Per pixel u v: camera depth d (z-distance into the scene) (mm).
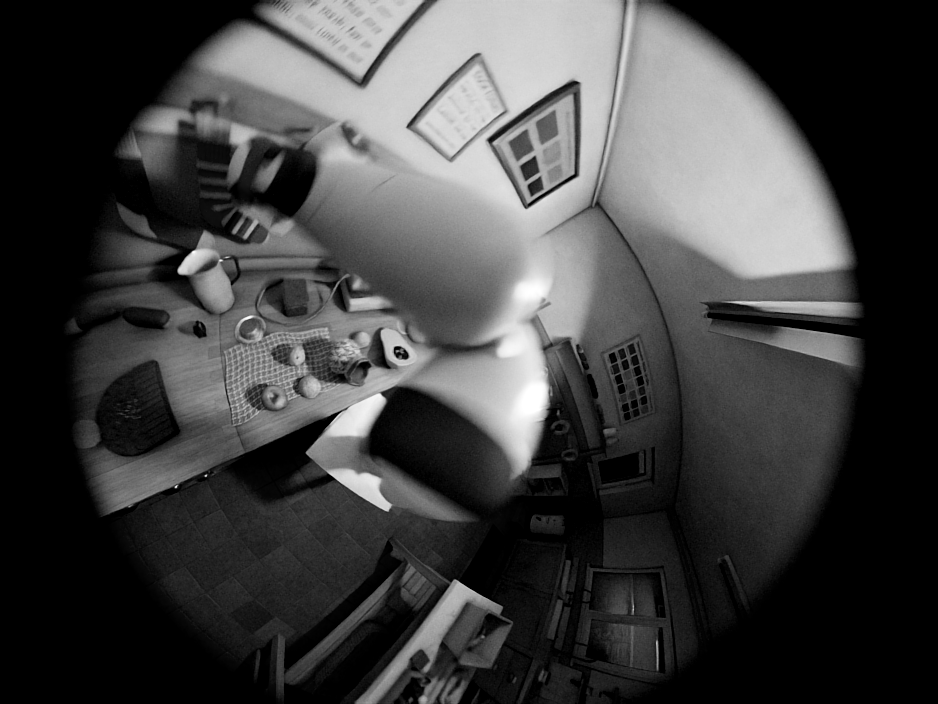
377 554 636
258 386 267
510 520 1737
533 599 558
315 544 424
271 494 422
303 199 53
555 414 1461
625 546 743
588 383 1233
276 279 379
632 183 413
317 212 63
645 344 973
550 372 1540
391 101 132
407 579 498
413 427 60
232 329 229
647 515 891
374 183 60
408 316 95
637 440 1088
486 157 411
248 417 216
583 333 1308
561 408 1416
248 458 416
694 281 377
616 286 1033
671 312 695
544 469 1704
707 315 321
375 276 78
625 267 938
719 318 250
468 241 60
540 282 79
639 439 1073
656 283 751
